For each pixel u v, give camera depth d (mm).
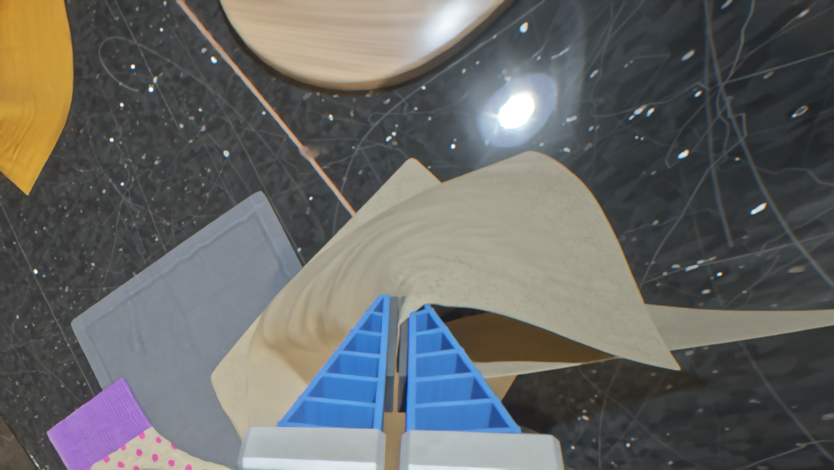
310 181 327
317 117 317
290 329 271
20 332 435
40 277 417
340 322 212
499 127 282
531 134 278
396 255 178
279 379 335
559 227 200
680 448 282
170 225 368
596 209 209
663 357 176
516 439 107
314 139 321
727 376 271
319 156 322
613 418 289
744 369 270
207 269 363
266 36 304
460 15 269
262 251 347
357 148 313
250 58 325
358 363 143
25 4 370
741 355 269
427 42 275
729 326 216
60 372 427
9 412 456
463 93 286
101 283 397
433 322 145
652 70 263
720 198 263
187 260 367
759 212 261
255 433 126
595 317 175
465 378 127
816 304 262
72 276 406
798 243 260
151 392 398
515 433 112
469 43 281
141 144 364
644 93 265
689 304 270
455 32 271
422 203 223
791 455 272
